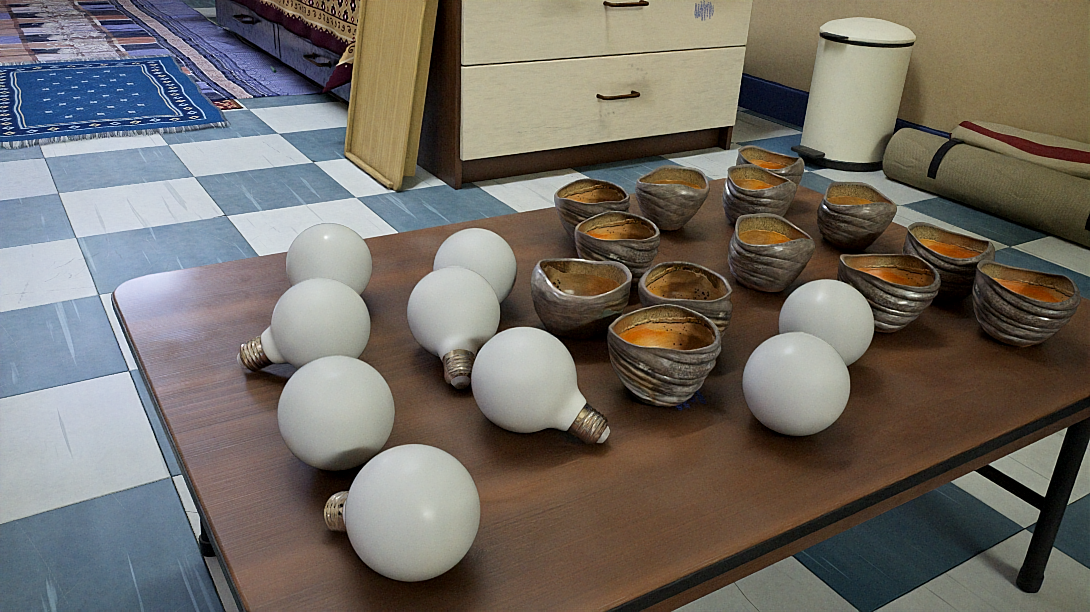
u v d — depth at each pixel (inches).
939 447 27.23
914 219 84.72
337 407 23.08
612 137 92.89
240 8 141.86
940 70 97.03
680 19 91.43
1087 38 83.68
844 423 28.19
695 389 27.91
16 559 39.25
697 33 93.31
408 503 19.51
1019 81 89.93
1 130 96.40
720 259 39.80
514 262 33.19
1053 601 39.84
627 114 92.72
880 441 27.37
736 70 98.23
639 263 35.41
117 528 41.34
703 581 22.28
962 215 86.40
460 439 26.46
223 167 89.23
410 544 19.47
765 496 24.68
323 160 92.76
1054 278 34.04
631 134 94.06
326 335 27.63
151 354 30.07
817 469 25.92
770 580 40.24
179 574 38.90
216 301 33.83
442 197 84.20
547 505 23.91
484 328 29.36
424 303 29.07
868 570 41.11
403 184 87.06
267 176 87.36
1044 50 87.24
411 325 29.64
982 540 43.37
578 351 31.61
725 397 29.28
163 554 39.96
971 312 36.02
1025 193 82.58
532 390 25.09
